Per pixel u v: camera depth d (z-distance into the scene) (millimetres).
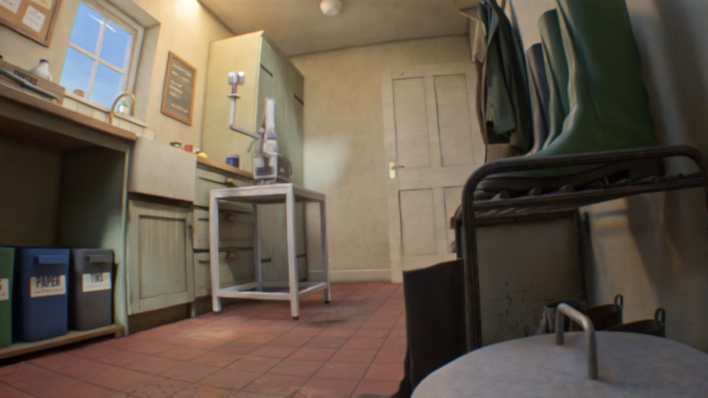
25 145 1281
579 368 239
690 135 481
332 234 3541
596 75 507
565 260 995
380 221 3502
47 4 1365
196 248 1855
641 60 605
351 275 3425
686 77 475
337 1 2911
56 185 1447
